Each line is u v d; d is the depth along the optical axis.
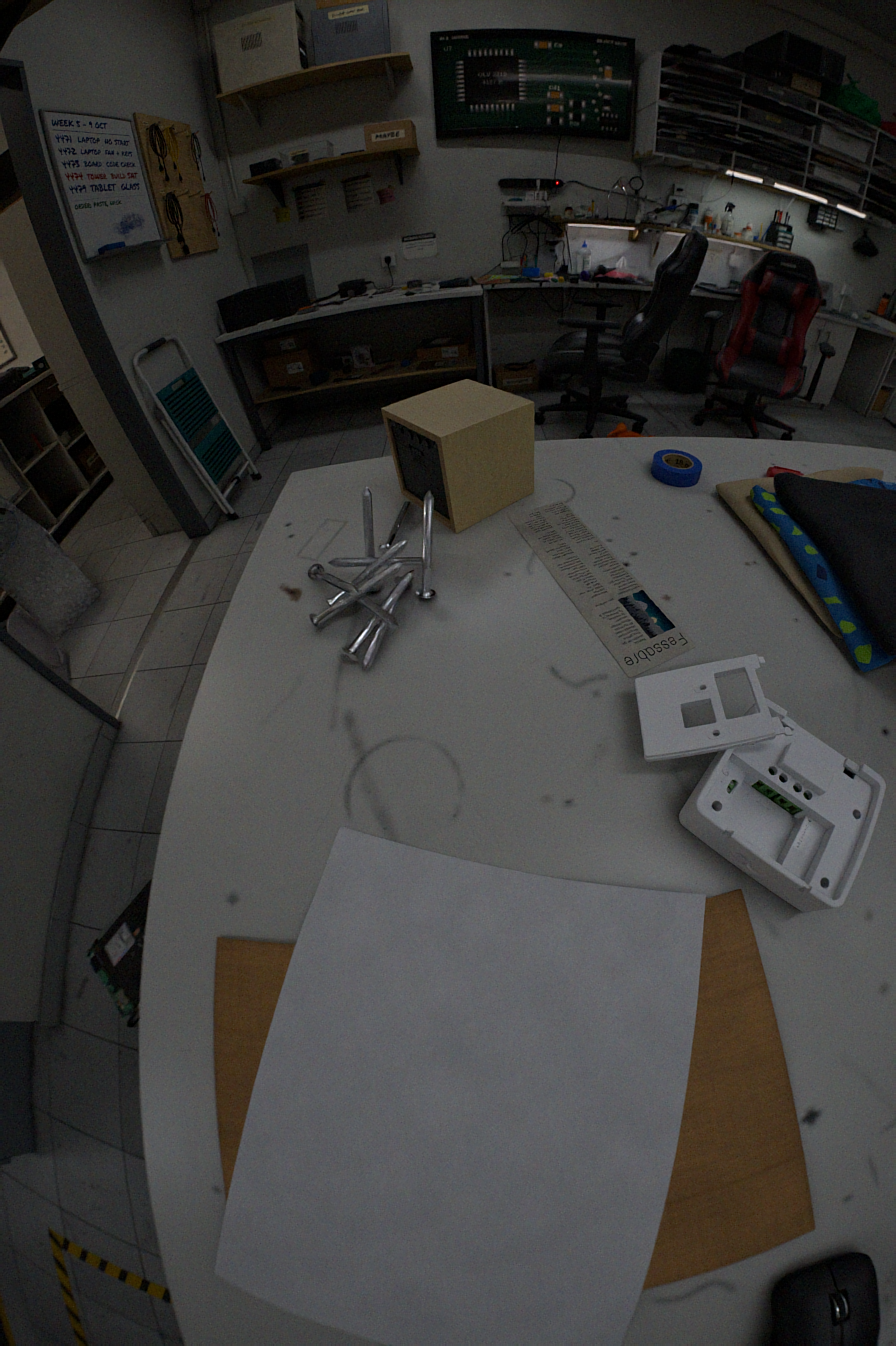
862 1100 0.107
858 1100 0.108
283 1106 0.115
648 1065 0.137
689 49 0.913
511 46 1.055
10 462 1.340
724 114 1.229
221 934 0.171
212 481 1.597
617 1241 0.076
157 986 0.144
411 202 1.743
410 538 0.381
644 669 0.287
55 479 1.856
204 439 1.548
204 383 1.537
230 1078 0.119
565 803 0.230
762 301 1.934
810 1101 0.114
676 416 2.408
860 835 0.182
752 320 2.028
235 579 1.499
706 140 1.348
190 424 1.448
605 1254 0.071
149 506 1.599
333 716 0.264
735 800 0.219
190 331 1.436
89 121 0.442
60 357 0.952
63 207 0.551
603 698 0.274
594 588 0.337
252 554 0.374
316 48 0.831
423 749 0.251
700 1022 0.149
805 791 0.204
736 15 0.835
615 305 1.982
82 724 0.912
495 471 0.369
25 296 0.713
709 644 0.301
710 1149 0.105
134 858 0.811
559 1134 0.117
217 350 1.684
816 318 2.124
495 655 0.296
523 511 0.404
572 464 0.464
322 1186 0.089
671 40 1.029
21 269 0.633
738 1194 0.086
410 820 0.223
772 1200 0.080
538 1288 0.058
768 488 0.409
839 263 2.103
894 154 1.342
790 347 2.000
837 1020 0.140
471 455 0.338
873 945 0.162
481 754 0.249
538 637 0.306
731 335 2.105
